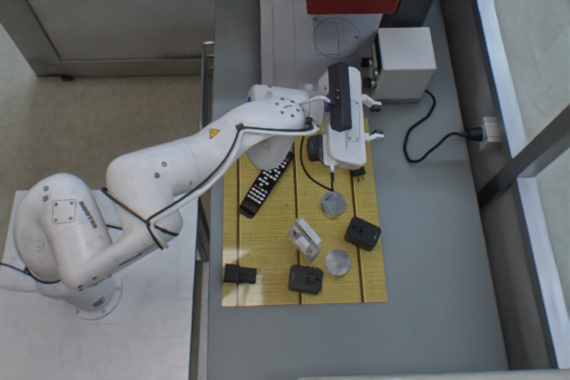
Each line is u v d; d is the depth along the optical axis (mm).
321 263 1484
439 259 1498
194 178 975
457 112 1687
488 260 1500
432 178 1595
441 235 1526
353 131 1183
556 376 739
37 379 1343
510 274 1518
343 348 1398
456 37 1897
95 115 2516
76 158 2427
